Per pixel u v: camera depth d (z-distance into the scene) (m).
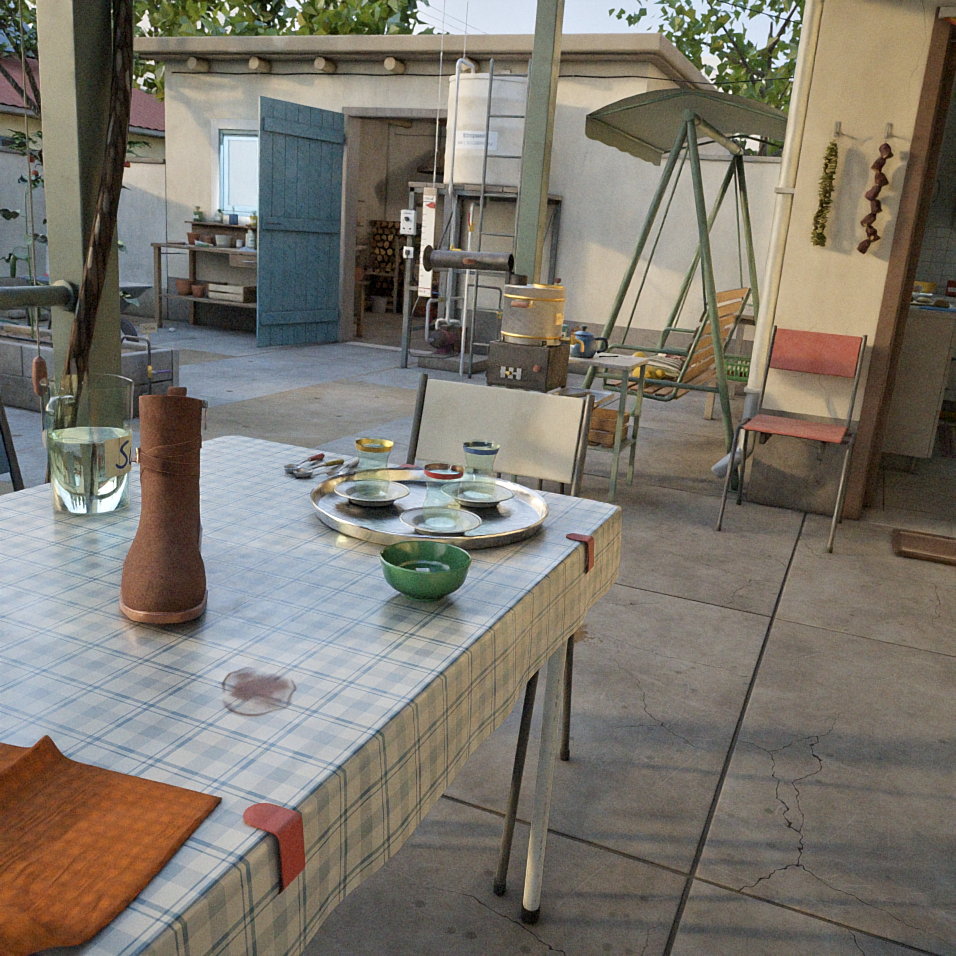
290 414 5.535
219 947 0.575
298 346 8.439
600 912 1.638
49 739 0.679
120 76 1.857
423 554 1.079
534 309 3.769
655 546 3.633
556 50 4.151
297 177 7.992
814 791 2.056
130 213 9.566
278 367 7.199
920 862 1.840
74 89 1.822
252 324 9.266
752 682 2.559
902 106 3.783
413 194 7.250
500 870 1.657
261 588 1.026
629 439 4.428
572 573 1.215
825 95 3.884
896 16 3.723
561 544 1.248
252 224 8.872
